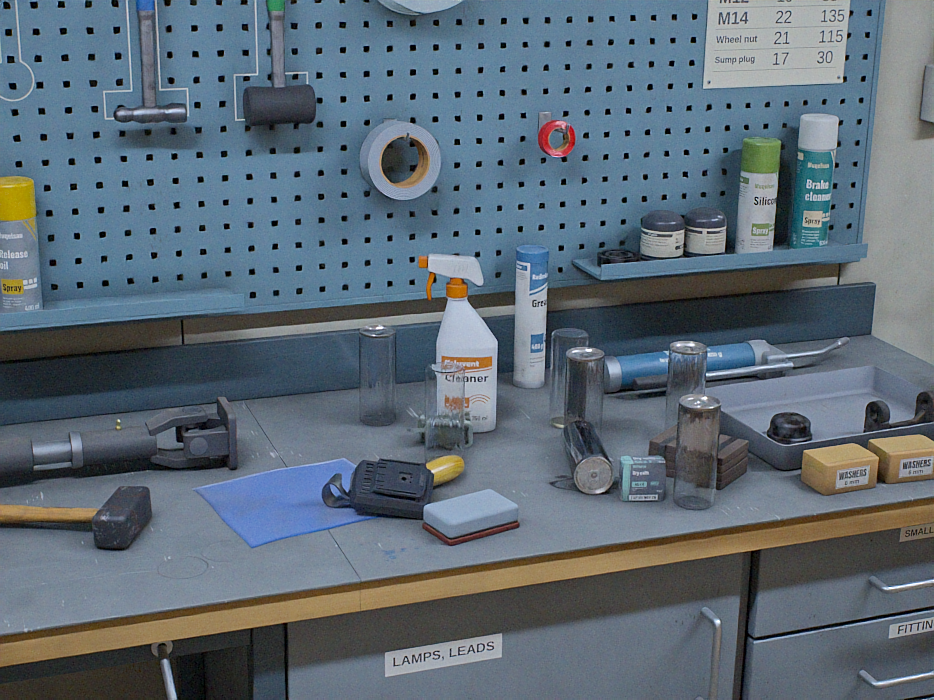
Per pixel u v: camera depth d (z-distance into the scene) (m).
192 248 2.336
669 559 1.996
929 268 2.865
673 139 2.565
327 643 1.887
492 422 2.323
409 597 1.877
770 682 2.152
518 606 1.968
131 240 2.300
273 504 2.052
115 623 1.752
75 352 2.353
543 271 2.466
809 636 2.152
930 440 2.188
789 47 2.585
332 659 1.896
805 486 2.138
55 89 2.197
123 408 2.383
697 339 2.709
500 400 2.464
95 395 2.361
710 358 2.539
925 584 2.143
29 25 2.159
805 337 2.788
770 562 2.088
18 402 2.323
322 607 1.839
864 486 2.127
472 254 2.501
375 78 2.355
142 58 2.173
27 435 2.288
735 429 2.276
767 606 2.109
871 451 2.181
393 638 1.917
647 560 1.984
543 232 2.533
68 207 2.253
